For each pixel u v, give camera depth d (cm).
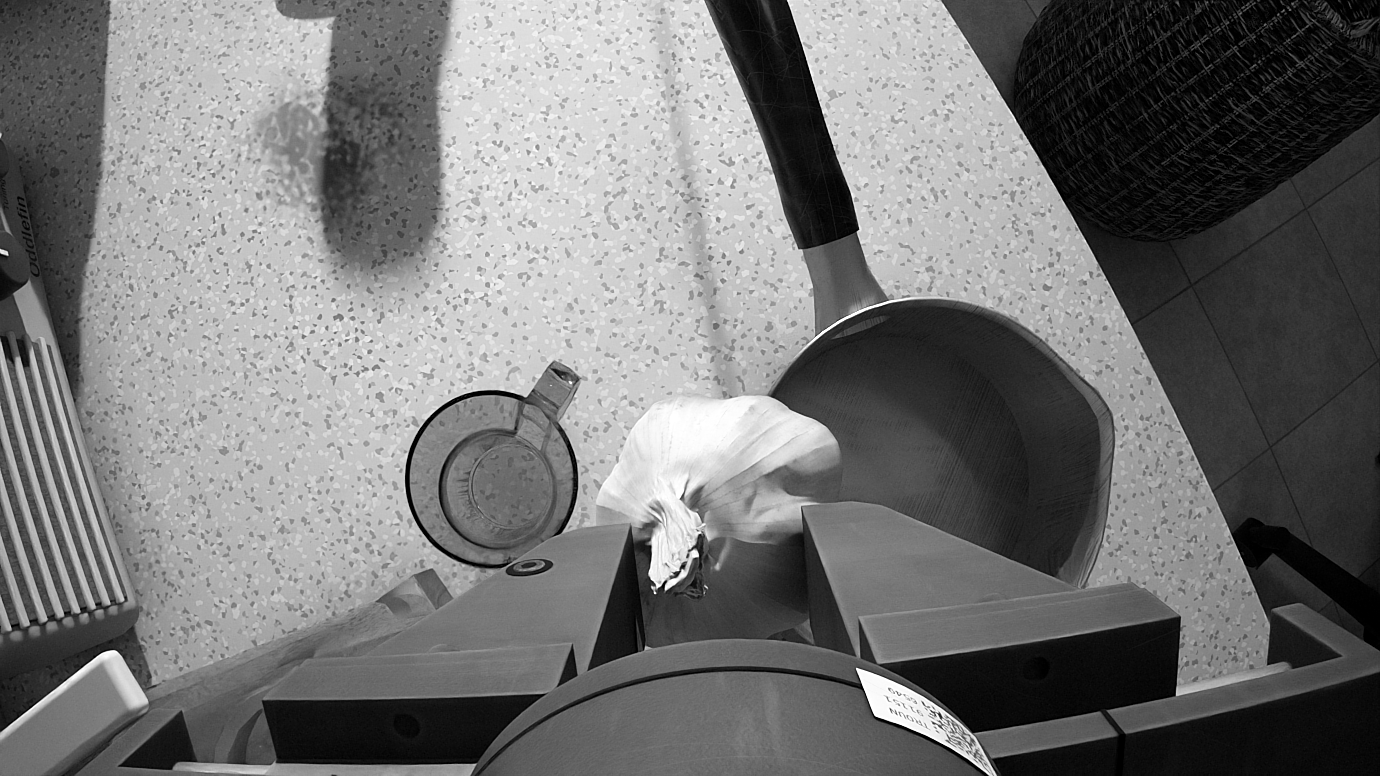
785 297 38.3
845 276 32.4
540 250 38.1
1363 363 133.5
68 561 30.9
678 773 5.4
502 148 38.4
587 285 38.0
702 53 39.1
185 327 37.2
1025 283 38.7
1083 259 38.9
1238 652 37.6
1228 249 134.1
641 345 37.9
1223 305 133.2
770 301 38.2
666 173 38.6
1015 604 9.7
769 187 38.7
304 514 36.8
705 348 38.0
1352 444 132.2
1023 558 36.1
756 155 38.8
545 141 38.5
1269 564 129.9
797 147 31.2
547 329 37.8
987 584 12.1
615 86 38.8
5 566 26.8
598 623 12.2
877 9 39.6
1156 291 132.9
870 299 32.6
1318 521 130.8
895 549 14.0
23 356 32.5
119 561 34.7
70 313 37.1
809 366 37.7
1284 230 134.9
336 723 8.9
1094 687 8.7
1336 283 134.5
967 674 8.7
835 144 38.9
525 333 37.8
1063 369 31.9
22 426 31.0
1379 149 137.3
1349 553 130.6
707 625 17.3
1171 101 92.4
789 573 17.3
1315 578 116.0
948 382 37.8
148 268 37.4
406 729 8.9
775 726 6.0
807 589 17.3
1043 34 116.2
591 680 7.3
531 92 38.7
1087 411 32.4
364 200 38.0
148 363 37.0
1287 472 131.3
